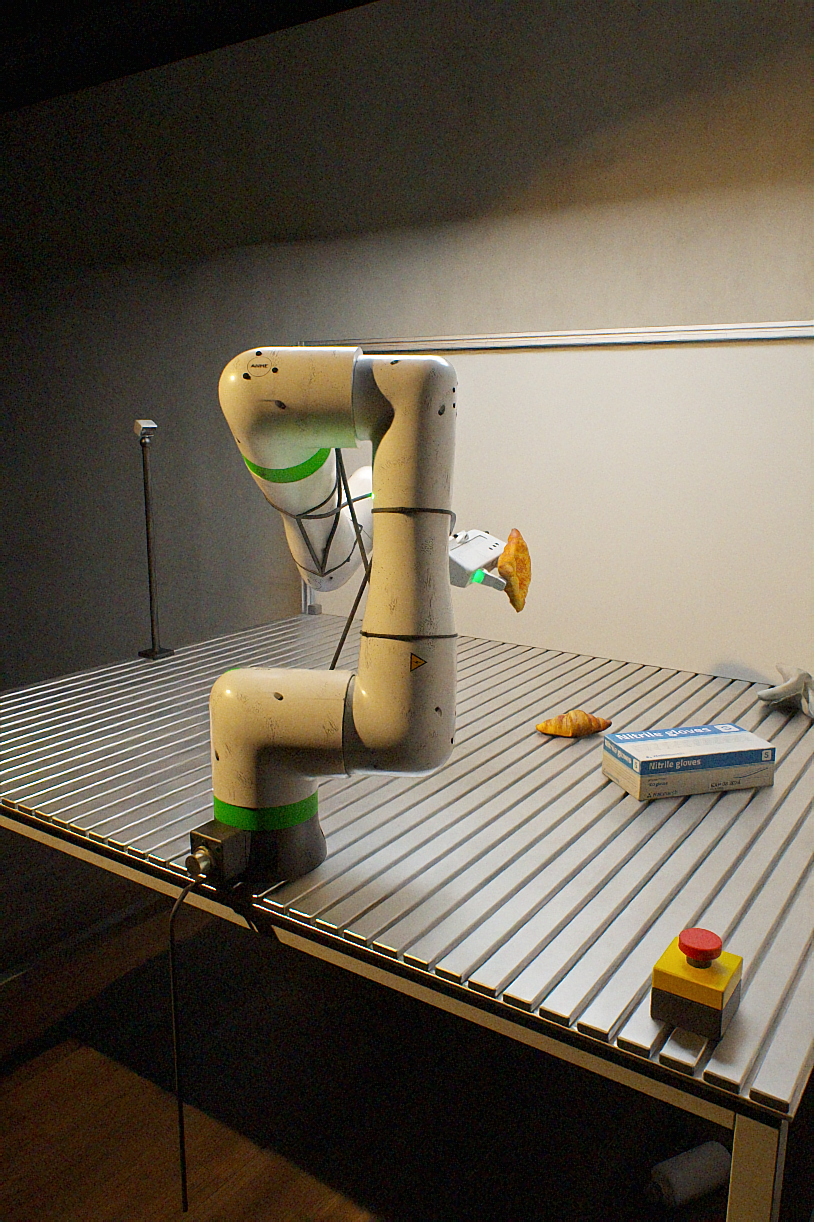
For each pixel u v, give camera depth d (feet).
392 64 7.993
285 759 3.784
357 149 8.336
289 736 3.743
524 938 3.469
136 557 11.028
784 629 6.579
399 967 3.435
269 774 3.800
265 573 9.855
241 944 8.335
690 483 6.773
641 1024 2.988
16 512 12.287
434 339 7.634
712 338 6.427
